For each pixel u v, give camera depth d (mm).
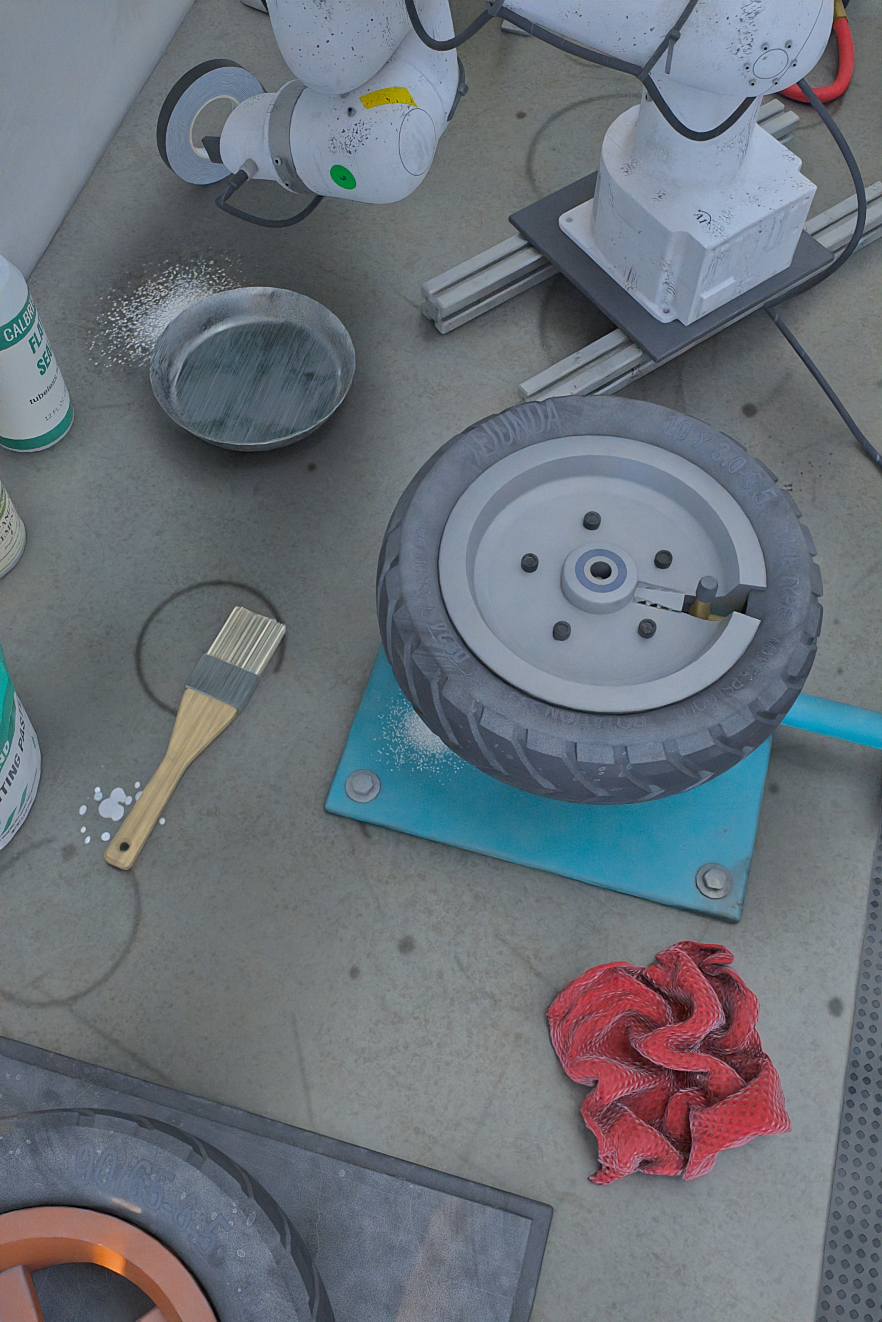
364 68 788
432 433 911
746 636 666
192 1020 711
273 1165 662
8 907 741
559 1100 692
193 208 1017
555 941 734
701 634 686
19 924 737
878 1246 1468
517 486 720
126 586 847
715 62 675
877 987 1611
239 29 1124
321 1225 649
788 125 1028
